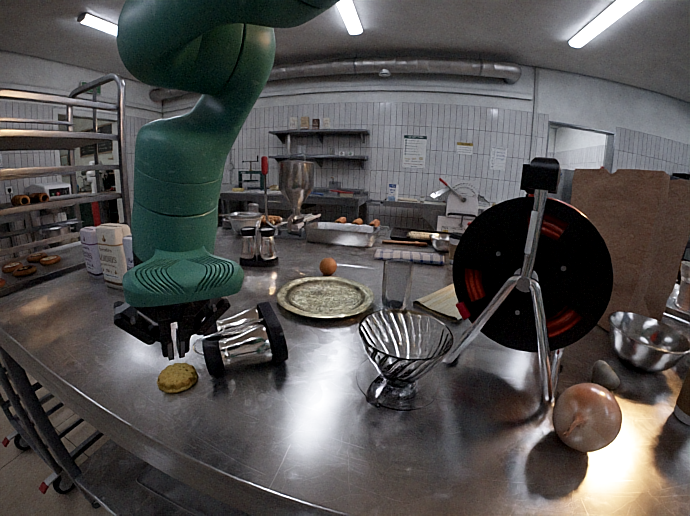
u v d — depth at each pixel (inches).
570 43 77.01
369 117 136.12
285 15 4.16
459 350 14.55
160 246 7.59
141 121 152.23
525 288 11.54
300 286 26.99
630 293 16.60
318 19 91.61
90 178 156.28
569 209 10.38
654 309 17.01
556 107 109.90
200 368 14.81
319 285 27.81
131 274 6.46
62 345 14.56
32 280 24.87
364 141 139.55
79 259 34.53
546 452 9.35
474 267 14.11
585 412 8.43
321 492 8.51
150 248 7.61
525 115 115.45
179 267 7.42
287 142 143.70
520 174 123.47
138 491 24.81
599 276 9.82
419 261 36.34
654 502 5.64
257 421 11.62
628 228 17.08
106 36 83.82
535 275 11.67
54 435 22.18
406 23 90.78
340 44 113.29
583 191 22.16
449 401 13.07
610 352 15.78
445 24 87.63
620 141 103.57
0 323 15.15
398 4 78.58
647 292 16.97
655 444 8.04
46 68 88.29
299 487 8.65
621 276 17.55
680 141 91.46
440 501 8.01
